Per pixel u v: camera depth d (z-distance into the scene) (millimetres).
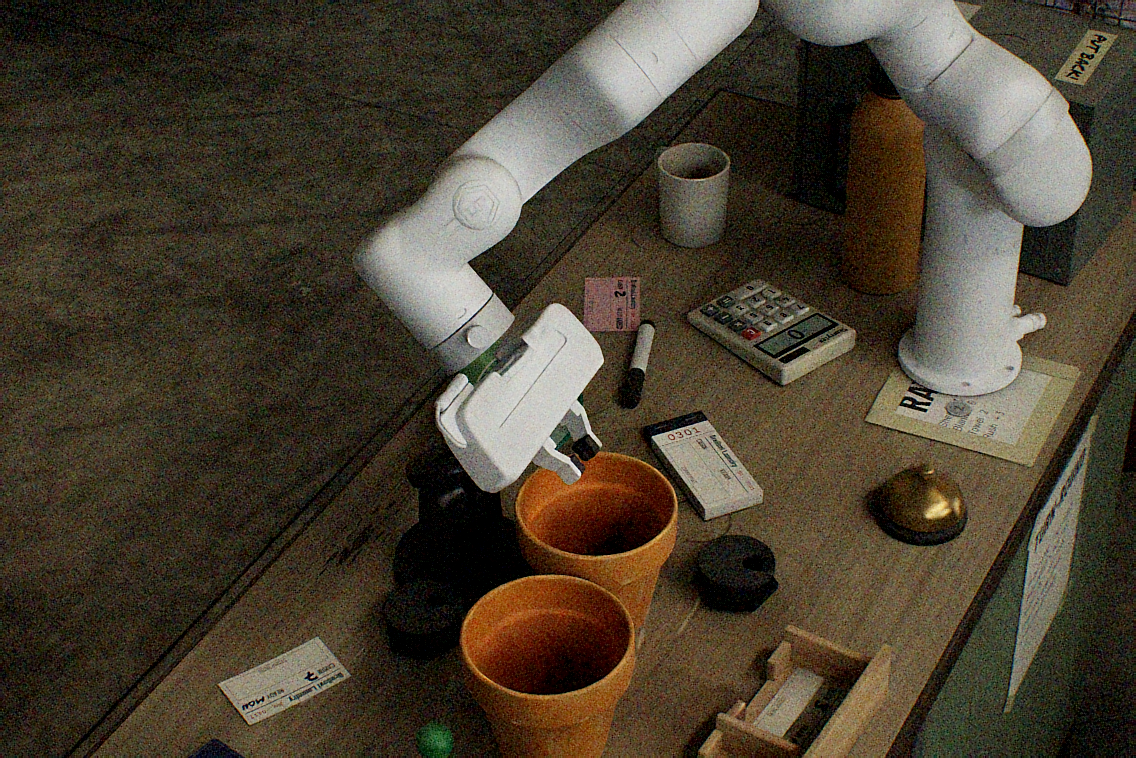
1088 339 2227
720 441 2082
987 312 2109
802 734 1785
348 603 1936
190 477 3518
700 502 2011
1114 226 2381
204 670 1873
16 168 4312
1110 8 3641
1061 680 2684
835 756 1744
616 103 1744
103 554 3372
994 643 2201
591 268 2355
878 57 1909
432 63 4615
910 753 1968
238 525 3419
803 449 2095
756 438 2111
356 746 1796
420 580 1902
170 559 3358
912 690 1832
